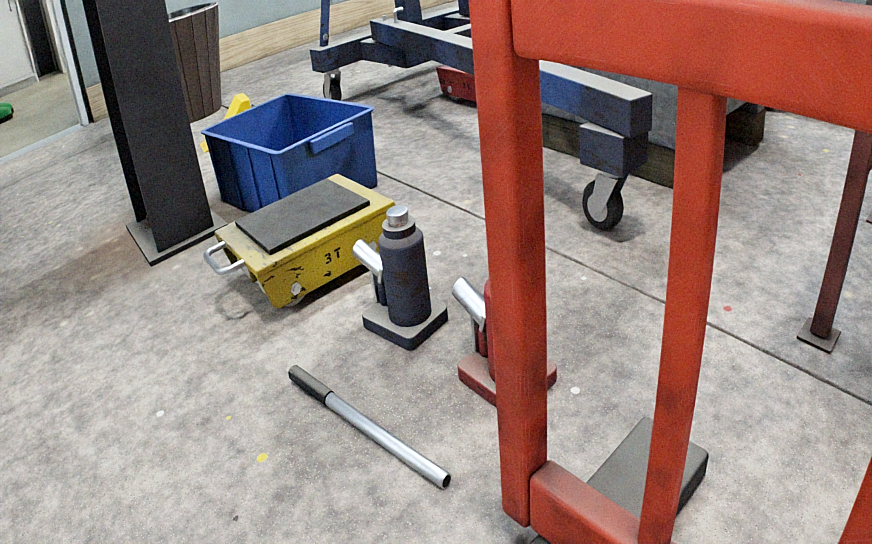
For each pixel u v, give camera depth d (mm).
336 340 988
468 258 1150
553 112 1509
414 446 778
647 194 1278
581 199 1294
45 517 716
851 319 843
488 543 644
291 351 978
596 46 351
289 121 1669
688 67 308
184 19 2068
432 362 914
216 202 1547
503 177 454
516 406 545
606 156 1056
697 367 394
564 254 1122
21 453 824
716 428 724
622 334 908
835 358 781
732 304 926
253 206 1426
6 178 2160
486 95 437
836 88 247
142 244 1370
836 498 597
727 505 627
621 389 811
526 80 427
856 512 312
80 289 1253
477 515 677
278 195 1303
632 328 916
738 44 280
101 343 1061
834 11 238
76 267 1351
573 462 721
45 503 737
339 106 1491
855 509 313
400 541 660
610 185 1098
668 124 1222
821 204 1153
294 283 1048
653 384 809
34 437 854
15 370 1016
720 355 834
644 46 325
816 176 1262
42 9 4712
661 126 1238
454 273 1112
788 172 1294
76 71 2616
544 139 1551
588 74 1123
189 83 2190
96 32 1282
